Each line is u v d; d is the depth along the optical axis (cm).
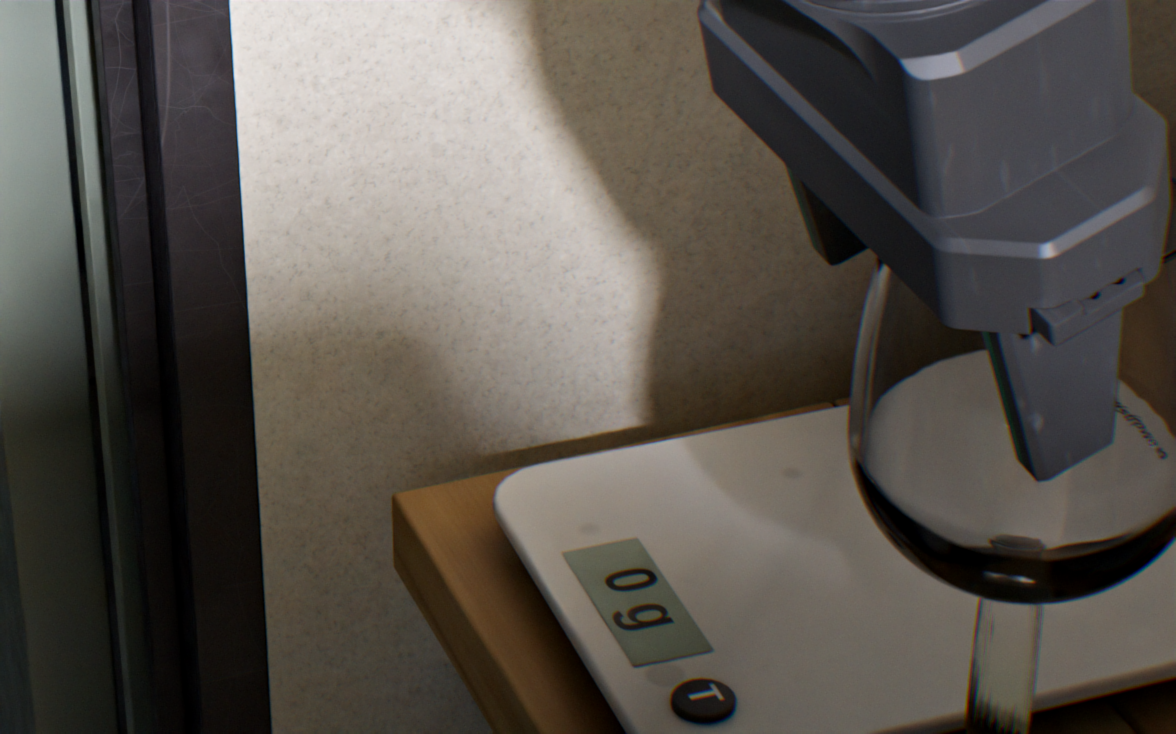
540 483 84.6
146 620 95.7
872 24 50.4
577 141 88.6
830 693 73.8
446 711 97.0
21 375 101.9
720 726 73.0
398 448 91.9
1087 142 51.5
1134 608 75.8
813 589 78.2
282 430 90.5
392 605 94.5
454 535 85.6
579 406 92.9
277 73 85.2
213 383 89.2
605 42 87.4
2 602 114.3
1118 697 75.0
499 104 87.4
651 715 73.7
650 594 78.7
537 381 92.1
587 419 93.2
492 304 90.4
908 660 74.8
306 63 85.3
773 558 79.8
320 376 90.0
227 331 88.5
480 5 85.8
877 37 50.1
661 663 75.8
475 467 93.0
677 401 93.8
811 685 74.2
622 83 88.2
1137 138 51.5
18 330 101.1
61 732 108.9
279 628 93.8
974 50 49.2
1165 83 93.3
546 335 91.4
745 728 72.8
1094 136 51.5
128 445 93.3
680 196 90.4
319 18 84.7
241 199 86.8
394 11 85.2
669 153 89.7
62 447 103.5
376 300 89.3
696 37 88.1
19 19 96.0
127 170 87.9
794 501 82.4
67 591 106.2
